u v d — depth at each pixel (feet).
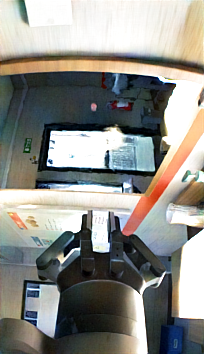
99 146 1.916
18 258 9.475
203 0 0.597
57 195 3.208
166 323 9.341
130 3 0.743
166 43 0.941
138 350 0.463
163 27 0.843
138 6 0.751
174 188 2.630
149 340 9.255
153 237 4.735
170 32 0.862
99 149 1.959
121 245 0.746
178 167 2.183
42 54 1.138
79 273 0.696
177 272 2.584
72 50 1.098
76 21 0.899
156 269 0.690
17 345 0.440
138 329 0.502
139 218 3.757
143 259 0.739
